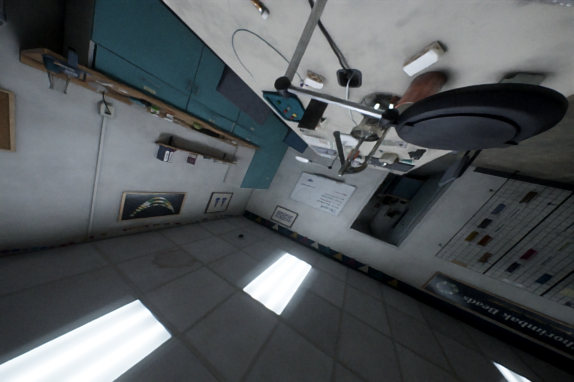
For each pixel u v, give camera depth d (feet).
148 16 3.207
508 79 1.021
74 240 5.367
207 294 5.045
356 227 18.444
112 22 2.924
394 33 0.997
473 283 7.508
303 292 6.436
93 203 5.212
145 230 7.191
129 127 4.945
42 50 2.544
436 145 0.688
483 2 0.746
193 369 3.270
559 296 6.458
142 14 3.137
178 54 3.856
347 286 7.767
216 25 1.365
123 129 4.863
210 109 5.157
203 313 4.434
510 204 6.836
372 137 2.022
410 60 1.112
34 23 3.086
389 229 11.397
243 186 9.117
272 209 11.837
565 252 6.314
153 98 3.923
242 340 4.069
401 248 8.612
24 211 4.209
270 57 1.556
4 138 3.446
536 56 0.892
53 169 4.216
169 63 3.816
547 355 6.706
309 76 1.595
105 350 3.170
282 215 11.461
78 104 3.981
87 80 3.710
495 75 1.066
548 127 0.437
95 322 3.550
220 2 1.145
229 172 9.214
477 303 7.461
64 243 5.203
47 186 4.289
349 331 5.285
